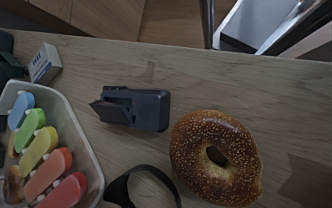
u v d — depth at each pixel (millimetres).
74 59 239
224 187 114
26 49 319
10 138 336
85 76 227
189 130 120
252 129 124
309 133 108
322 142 104
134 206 184
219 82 136
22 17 719
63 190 158
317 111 105
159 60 165
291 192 113
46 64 242
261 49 686
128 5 924
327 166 103
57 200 164
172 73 158
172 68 158
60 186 161
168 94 150
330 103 102
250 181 107
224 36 695
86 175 219
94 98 218
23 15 673
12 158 335
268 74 118
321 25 256
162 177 149
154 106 142
